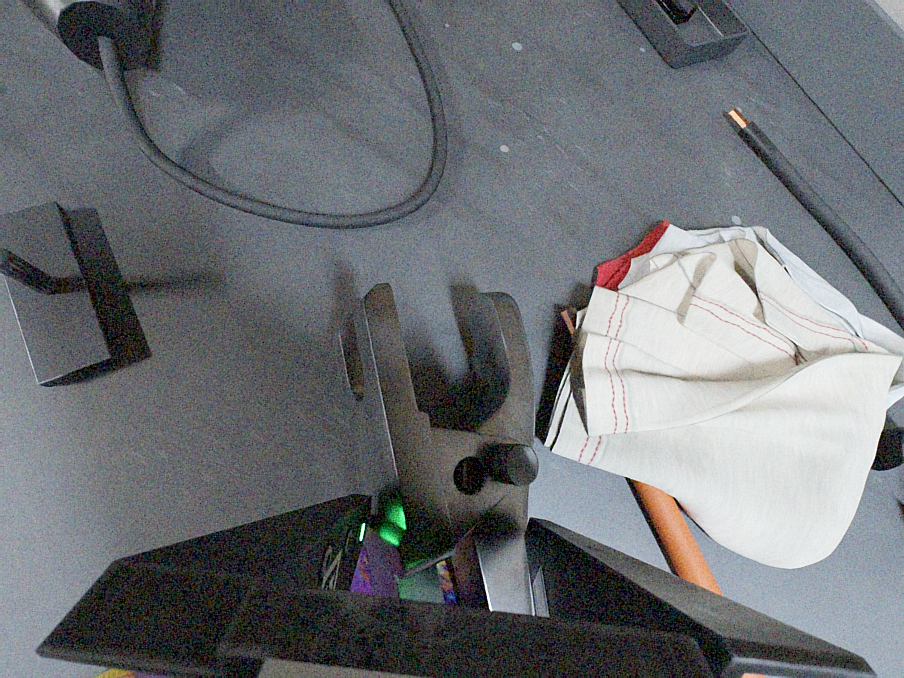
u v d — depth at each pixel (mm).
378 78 242
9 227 163
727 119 306
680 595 65
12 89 189
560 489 184
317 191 207
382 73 244
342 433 171
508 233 225
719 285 200
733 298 199
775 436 185
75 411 153
